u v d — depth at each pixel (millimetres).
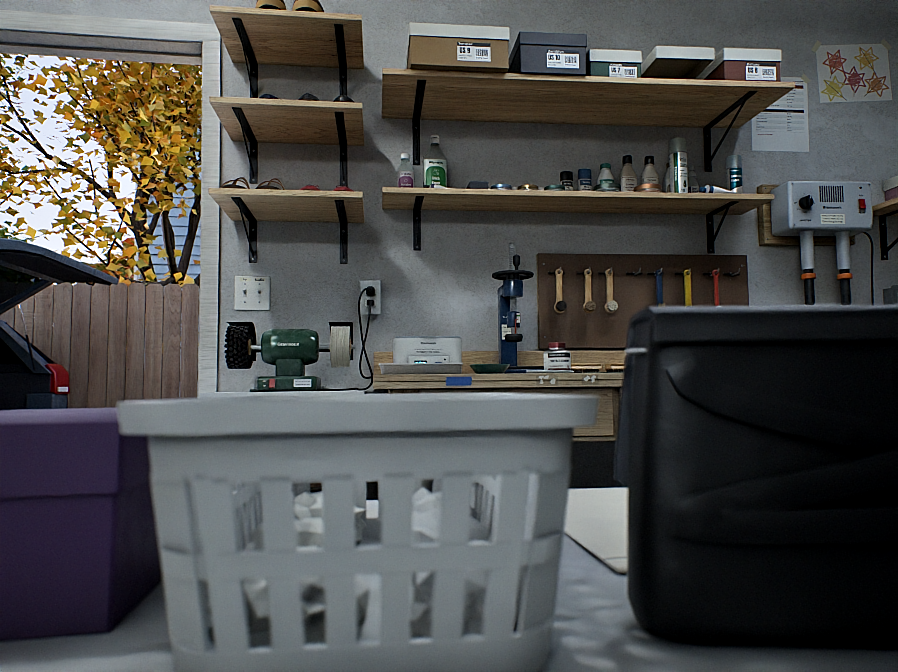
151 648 331
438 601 269
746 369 331
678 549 322
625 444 377
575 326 2325
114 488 355
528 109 2272
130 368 5762
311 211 2140
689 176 2384
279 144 2288
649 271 2370
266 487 260
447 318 2304
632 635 339
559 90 2132
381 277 2290
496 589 272
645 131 2437
